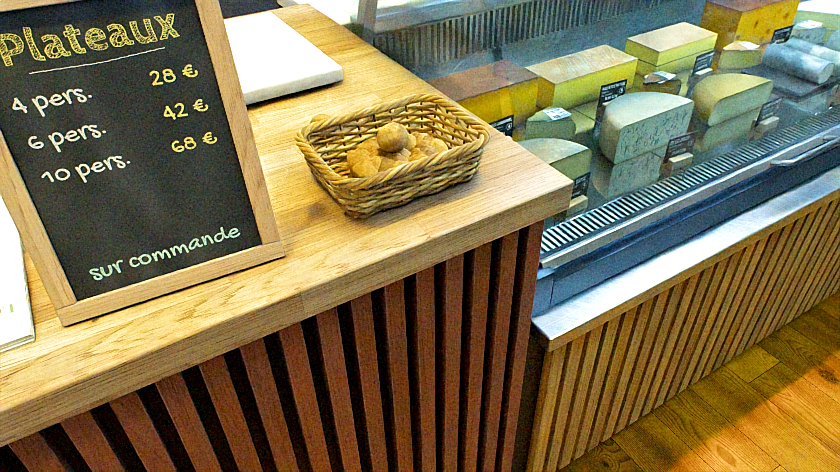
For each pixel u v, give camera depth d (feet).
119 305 1.768
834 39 4.712
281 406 2.186
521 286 2.607
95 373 1.608
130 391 1.700
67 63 1.517
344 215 2.132
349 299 1.972
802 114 4.173
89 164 1.617
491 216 2.129
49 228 1.627
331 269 1.908
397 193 2.094
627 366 3.780
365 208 2.068
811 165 3.775
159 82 1.624
